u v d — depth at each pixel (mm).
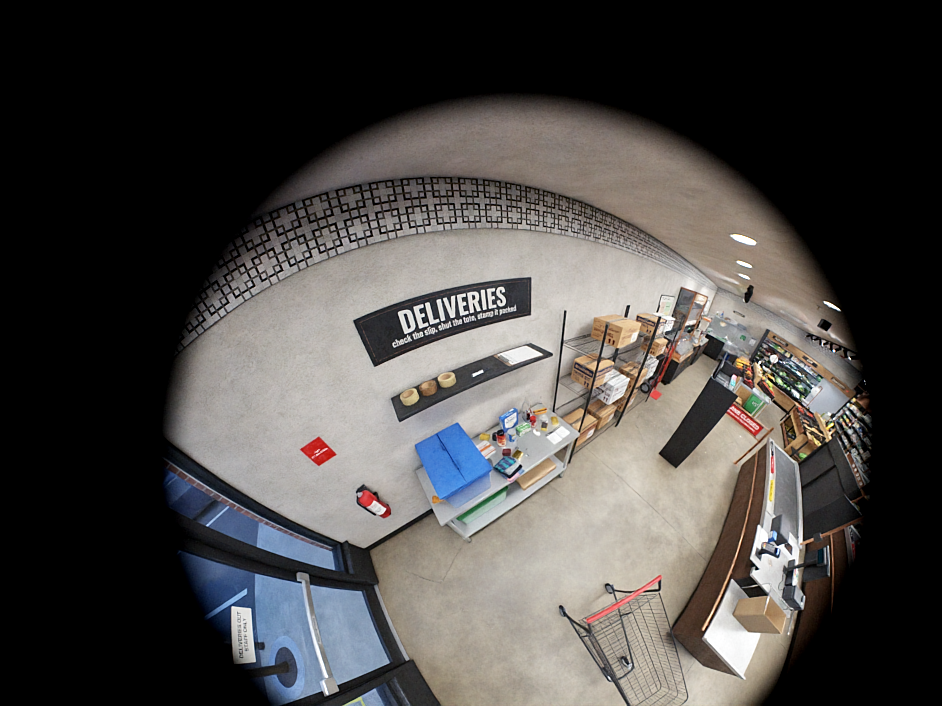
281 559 714
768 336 3111
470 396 1558
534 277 1146
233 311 270
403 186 390
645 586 885
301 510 1055
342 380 859
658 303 2354
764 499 1240
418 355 1082
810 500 918
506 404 1886
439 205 539
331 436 988
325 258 434
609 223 1022
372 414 1114
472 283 964
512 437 1767
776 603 566
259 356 462
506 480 1573
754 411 2837
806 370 2511
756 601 706
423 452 1406
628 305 1866
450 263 810
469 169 406
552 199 734
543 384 2028
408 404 1060
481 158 334
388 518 1822
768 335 3096
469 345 1255
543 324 1497
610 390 2293
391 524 1911
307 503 1073
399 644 1285
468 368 1294
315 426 877
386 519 1810
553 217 840
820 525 714
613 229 1082
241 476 599
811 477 1028
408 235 588
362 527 1638
